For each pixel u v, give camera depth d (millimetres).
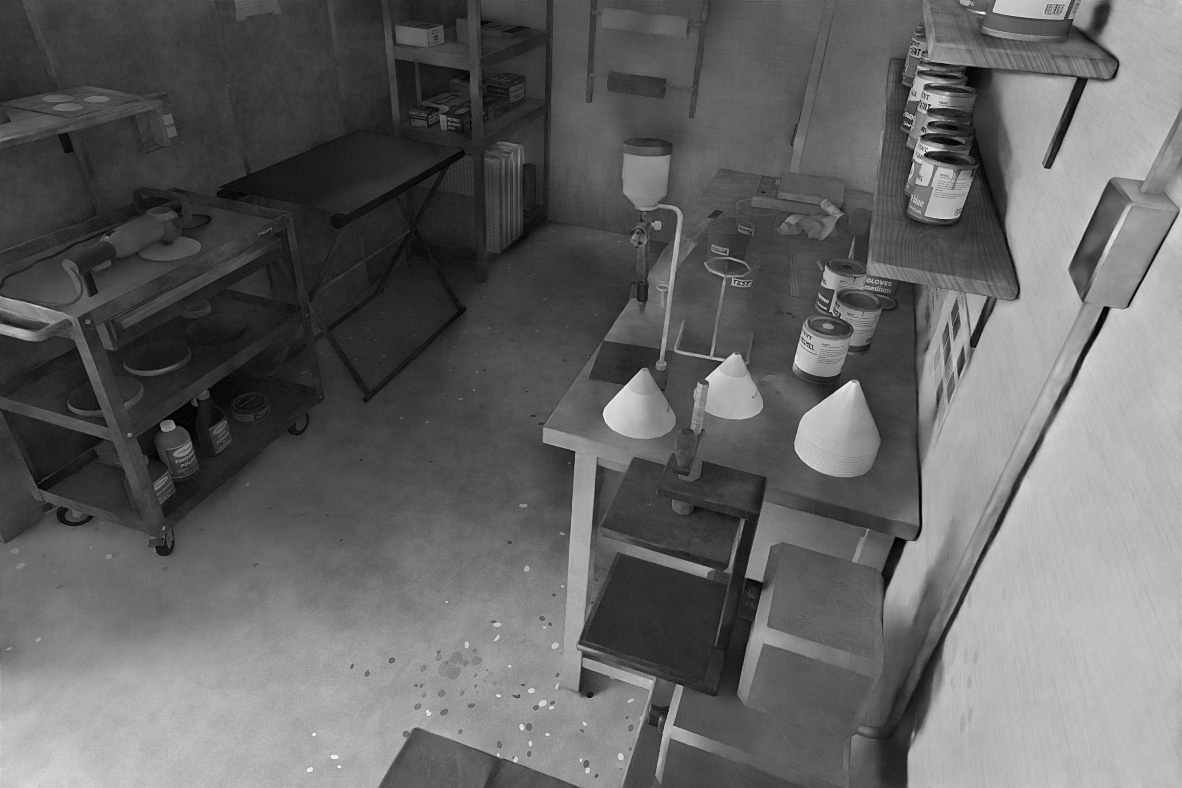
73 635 2082
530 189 4481
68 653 2036
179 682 1982
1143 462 622
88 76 2235
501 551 2419
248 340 2477
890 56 2706
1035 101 1298
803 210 2566
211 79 2643
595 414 1547
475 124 3533
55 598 2178
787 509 1480
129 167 2421
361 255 3710
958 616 1011
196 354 2389
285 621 2152
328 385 3119
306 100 3110
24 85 2079
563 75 4266
